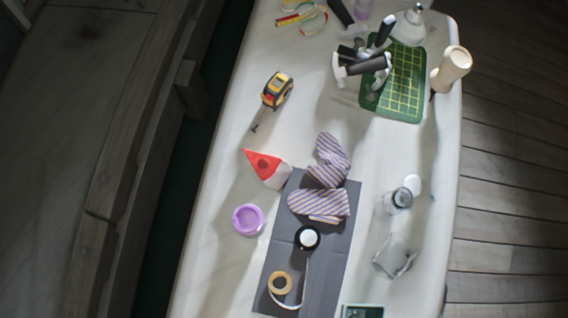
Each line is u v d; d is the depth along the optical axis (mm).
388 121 818
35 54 1645
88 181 1401
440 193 752
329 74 865
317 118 825
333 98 842
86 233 1178
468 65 674
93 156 1441
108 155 1287
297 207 749
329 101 840
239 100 847
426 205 743
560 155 1416
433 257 700
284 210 750
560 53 1655
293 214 747
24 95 1556
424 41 895
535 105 1519
